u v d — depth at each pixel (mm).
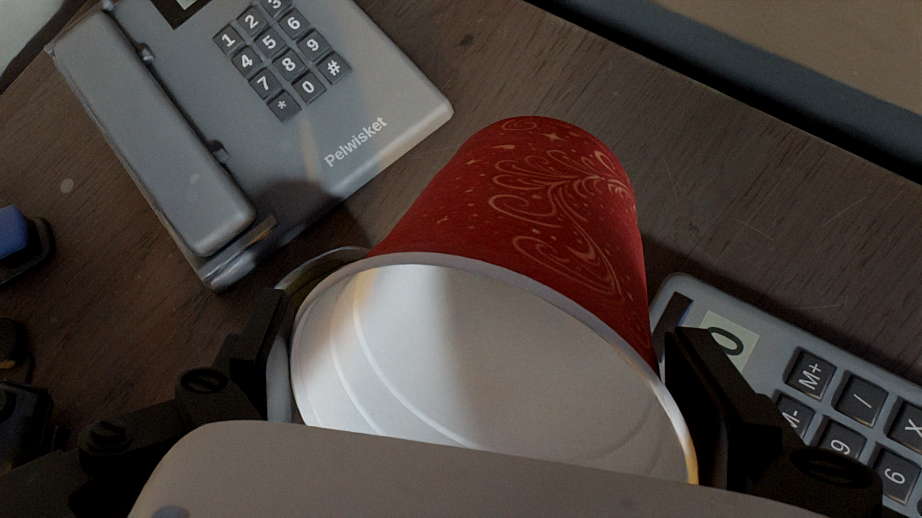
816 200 385
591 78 463
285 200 493
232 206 472
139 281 539
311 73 508
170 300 521
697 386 149
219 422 134
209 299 509
